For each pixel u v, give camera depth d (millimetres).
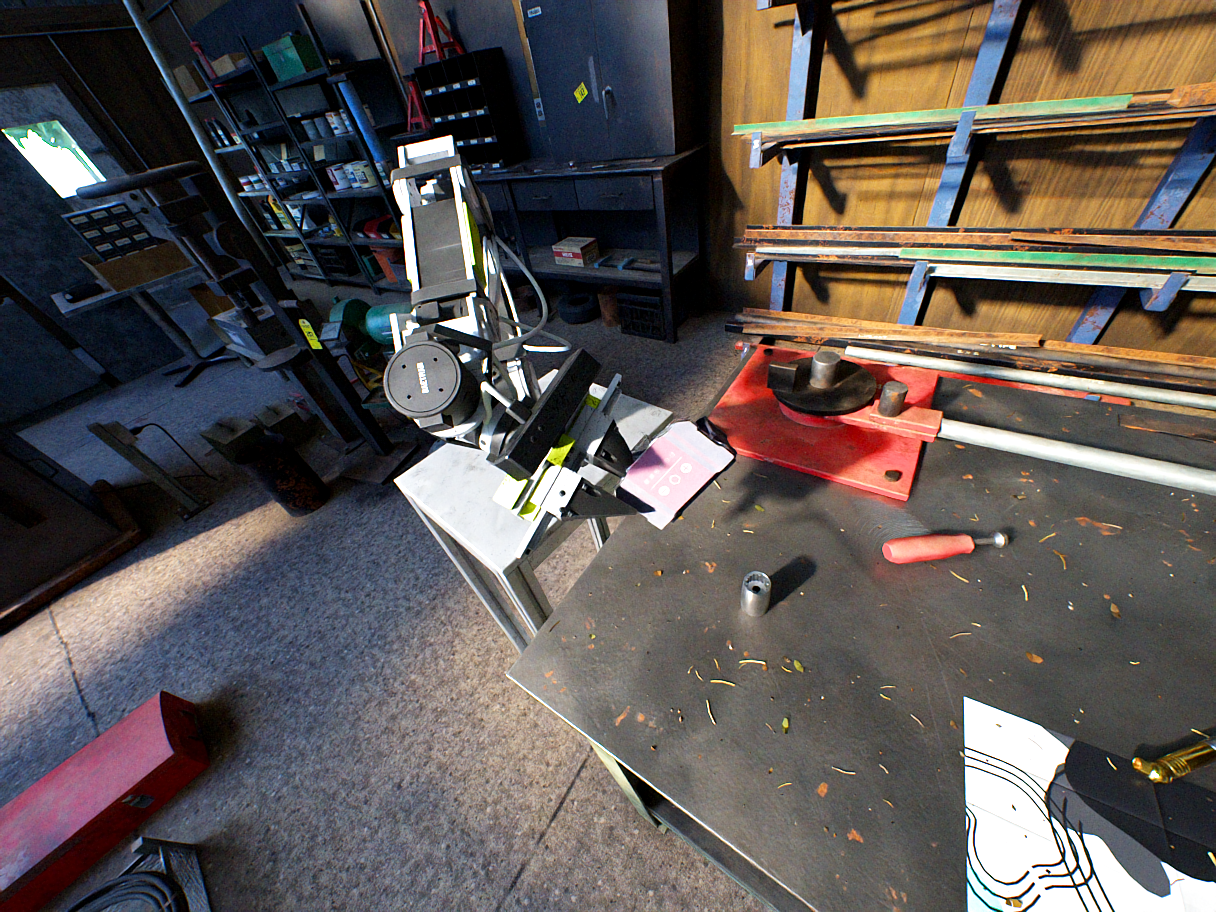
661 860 992
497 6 2427
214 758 1319
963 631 436
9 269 3090
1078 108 1365
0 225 3012
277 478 1919
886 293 2269
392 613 1592
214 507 2234
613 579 545
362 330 1794
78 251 3315
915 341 2097
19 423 3331
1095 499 517
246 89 4139
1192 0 1320
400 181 477
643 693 442
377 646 1504
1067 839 322
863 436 637
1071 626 424
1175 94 1252
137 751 1223
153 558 2025
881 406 591
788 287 2527
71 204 4431
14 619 1855
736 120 2152
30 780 1361
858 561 509
